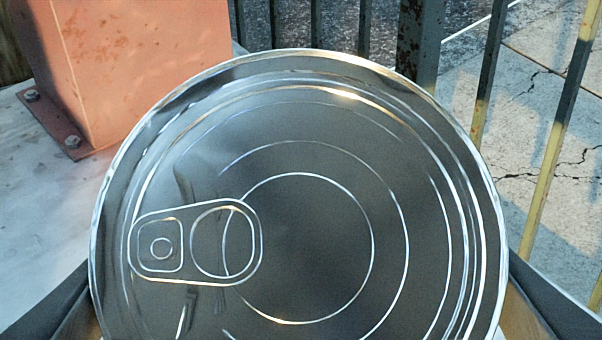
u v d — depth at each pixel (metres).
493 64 1.022
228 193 0.140
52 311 0.125
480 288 0.136
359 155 0.142
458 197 0.140
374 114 0.144
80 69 0.637
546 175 1.030
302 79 0.145
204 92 0.144
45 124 0.723
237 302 0.136
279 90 0.145
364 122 0.143
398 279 0.137
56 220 0.638
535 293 0.130
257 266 0.136
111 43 0.643
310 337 0.134
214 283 0.135
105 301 0.135
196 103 0.144
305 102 0.144
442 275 0.137
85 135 0.700
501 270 0.136
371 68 0.145
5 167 0.687
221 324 0.135
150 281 0.137
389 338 0.134
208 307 0.136
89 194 0.659
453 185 0.140
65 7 0.597
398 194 0.140
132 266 0.136
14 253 0.613
